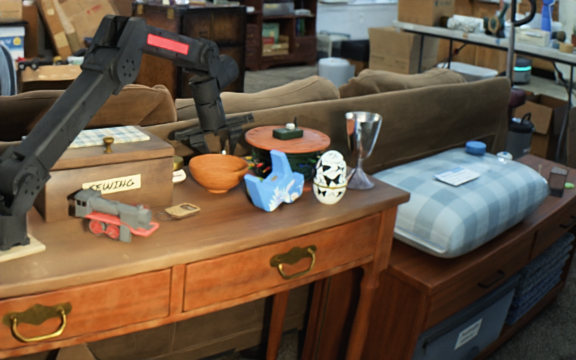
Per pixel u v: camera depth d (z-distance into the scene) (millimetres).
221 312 1730
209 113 1337
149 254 1015
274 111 1606
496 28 3596
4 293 920
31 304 960
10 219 1010
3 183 1021
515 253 1406
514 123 2282
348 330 1510
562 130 3055
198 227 1112
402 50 4833
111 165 1169
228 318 1743
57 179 1140
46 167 1050
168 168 1205
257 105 1744
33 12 5083
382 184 1262
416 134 1833
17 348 966
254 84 5919
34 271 963
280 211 1164
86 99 1093
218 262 1070
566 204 1516
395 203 1187
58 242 1065
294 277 1109
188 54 1261
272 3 6558
